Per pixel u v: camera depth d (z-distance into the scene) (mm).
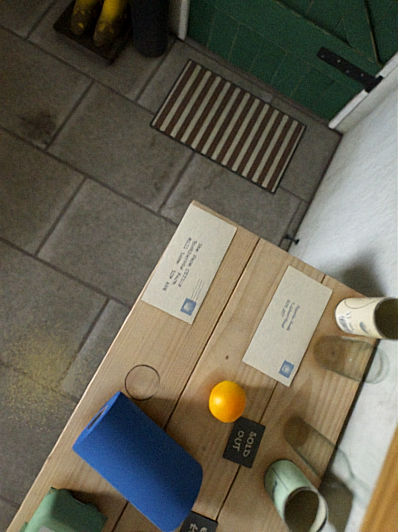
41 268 1258
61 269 1271
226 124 1454
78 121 1362
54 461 481
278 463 518
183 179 1395
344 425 566
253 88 1507
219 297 552
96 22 1430
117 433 408
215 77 1479
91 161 1346
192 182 1399
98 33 1354
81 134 1356
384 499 280
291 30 1192
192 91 1452
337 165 1381
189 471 433
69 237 1290
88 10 1346
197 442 514
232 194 1418
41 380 1205
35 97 1350
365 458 490
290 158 1479
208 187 1406
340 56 1191
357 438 524
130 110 1403
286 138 1488
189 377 534
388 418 488
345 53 1172
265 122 1484
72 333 1241
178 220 1366
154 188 1369
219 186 1414
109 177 1348
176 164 1399
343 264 874
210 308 547
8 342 1204
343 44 1146
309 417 546
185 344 533
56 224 1293
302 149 1500
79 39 1407
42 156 1320
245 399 488
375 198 897
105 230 1315
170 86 1447
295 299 569
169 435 509
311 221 1322
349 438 540
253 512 512
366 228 857
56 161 1325
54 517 411
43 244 1275
